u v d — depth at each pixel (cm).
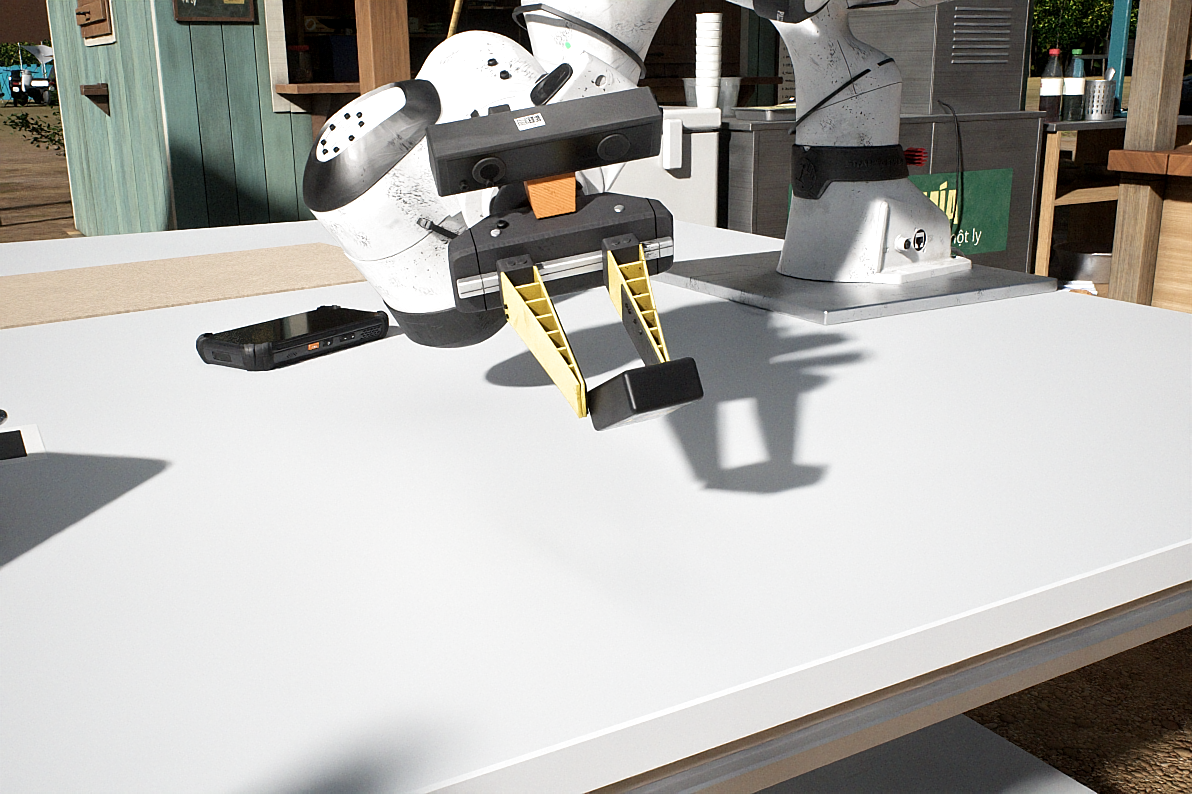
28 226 799.9
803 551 59.9
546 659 49.3
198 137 479.3
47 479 71.8
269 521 64.7
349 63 530.3
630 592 55.5
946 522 63.5
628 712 45.1
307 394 90.1
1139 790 167.0
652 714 45.1
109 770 41.8
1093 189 436.8
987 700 56.9
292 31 819.4
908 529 62.6
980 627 53.7
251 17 477.5
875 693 52.7
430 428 81.2
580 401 56.9
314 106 493.6
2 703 46.3
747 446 76.6
